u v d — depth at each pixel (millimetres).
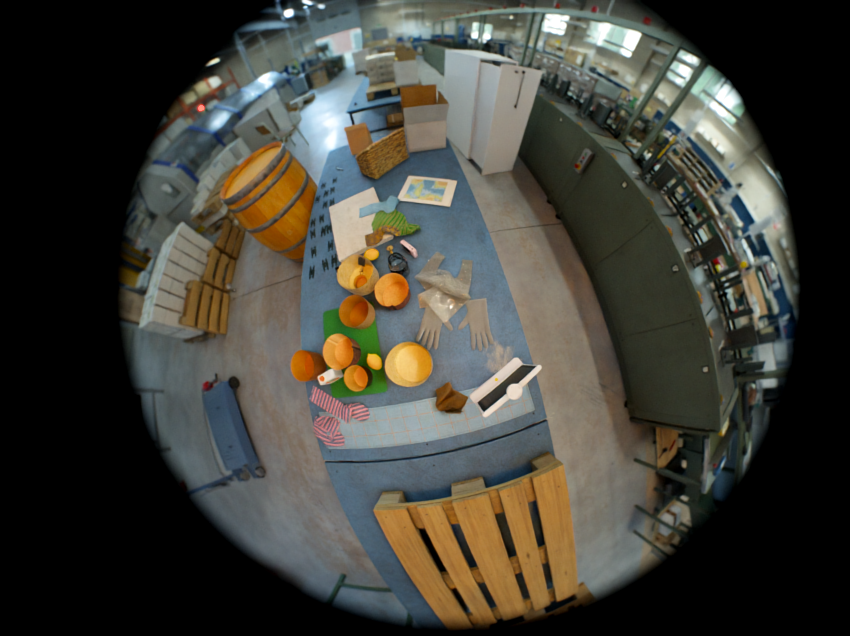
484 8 4507
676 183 723
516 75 928
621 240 1118
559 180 1586
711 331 514
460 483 595
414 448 660
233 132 1536
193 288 822
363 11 3499
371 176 1134
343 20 3591
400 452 648
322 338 793
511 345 837
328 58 4598
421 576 283
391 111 2135
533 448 674
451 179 1172
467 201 1107
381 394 734
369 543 418
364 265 865
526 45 1360
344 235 950
